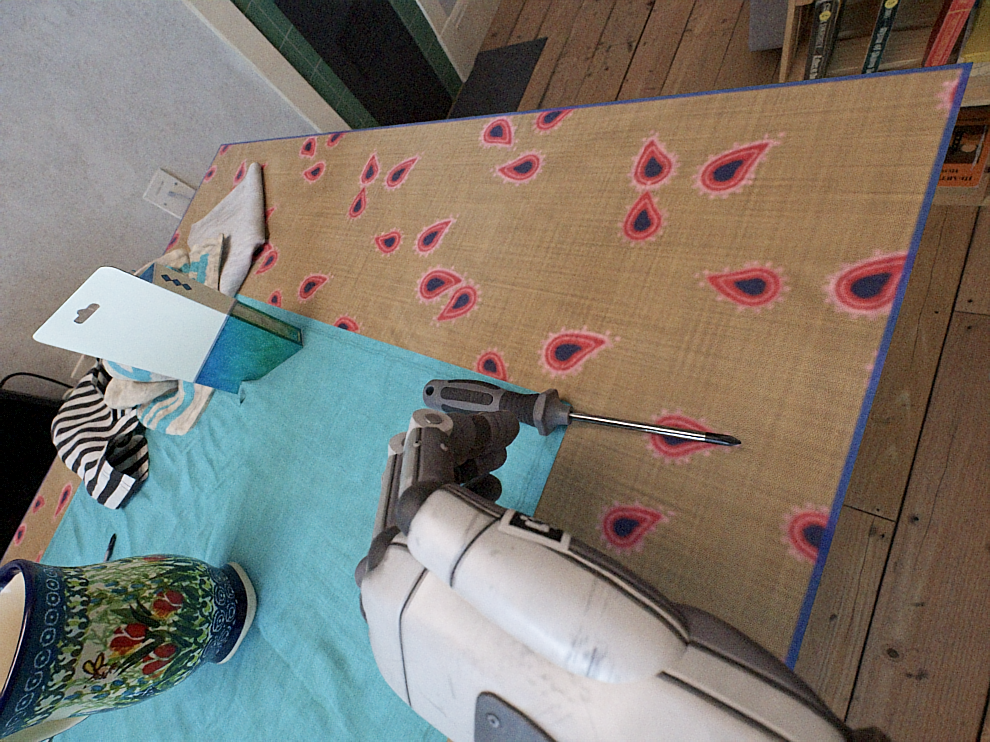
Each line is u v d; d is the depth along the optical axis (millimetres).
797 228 210
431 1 1494
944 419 735
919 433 750
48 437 856
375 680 245
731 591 179
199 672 317
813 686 713
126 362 327
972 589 661
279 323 364
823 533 171
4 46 799
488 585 86
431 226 345
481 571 87
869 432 778
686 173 249
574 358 247
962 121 825
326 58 1271
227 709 292
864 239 195
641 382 224
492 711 85
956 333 761
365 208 399
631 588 83
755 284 212
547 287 272
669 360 221
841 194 205
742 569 180
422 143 386
